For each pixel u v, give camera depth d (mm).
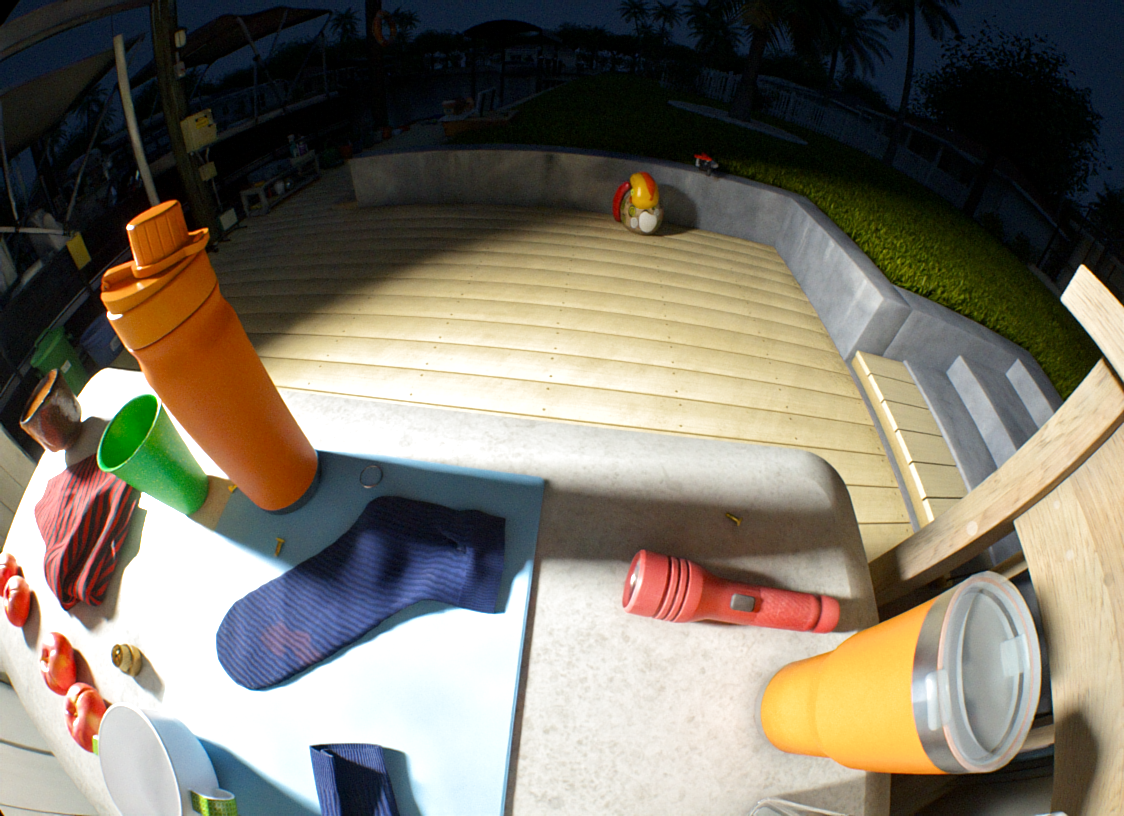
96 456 242
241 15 1317
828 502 316
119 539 191
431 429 335
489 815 151
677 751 187
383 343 1243
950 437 1088
